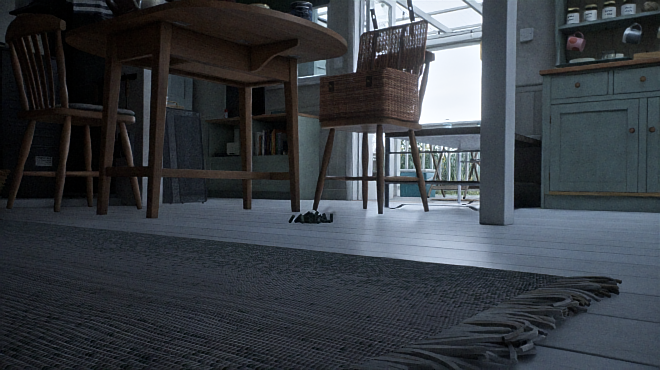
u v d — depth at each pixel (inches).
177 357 15.61
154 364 14.90
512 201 78.21
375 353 16.13
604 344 18.57
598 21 140.26
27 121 121.15
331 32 89.45
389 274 30.52
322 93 110.53
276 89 215.59
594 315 22.78
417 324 19.54
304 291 25.40
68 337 17.42
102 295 24.08
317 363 15.13
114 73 90.34
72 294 24.11
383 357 15.58
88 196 114.32
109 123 89.99
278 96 214.96
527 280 29.27
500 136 76.33
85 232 54.17
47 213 91.55
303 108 206.90
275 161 194.89
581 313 23.10
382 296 24.34
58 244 43.28
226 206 129.82
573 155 137.04
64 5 133.09
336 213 103.39
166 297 23.70
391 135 127.57
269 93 217.73
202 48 89.49
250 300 23.37
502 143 76.16
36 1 138.78
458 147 158.95
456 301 23.55
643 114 128.11
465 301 23.59
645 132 127.84
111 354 15.67
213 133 217.85
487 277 29.92
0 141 117.14
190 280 27.90
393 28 116.19
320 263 34.49
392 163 219.07
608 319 22.13
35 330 18.23
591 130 134.72
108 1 86.72
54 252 38.32
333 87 108.64
